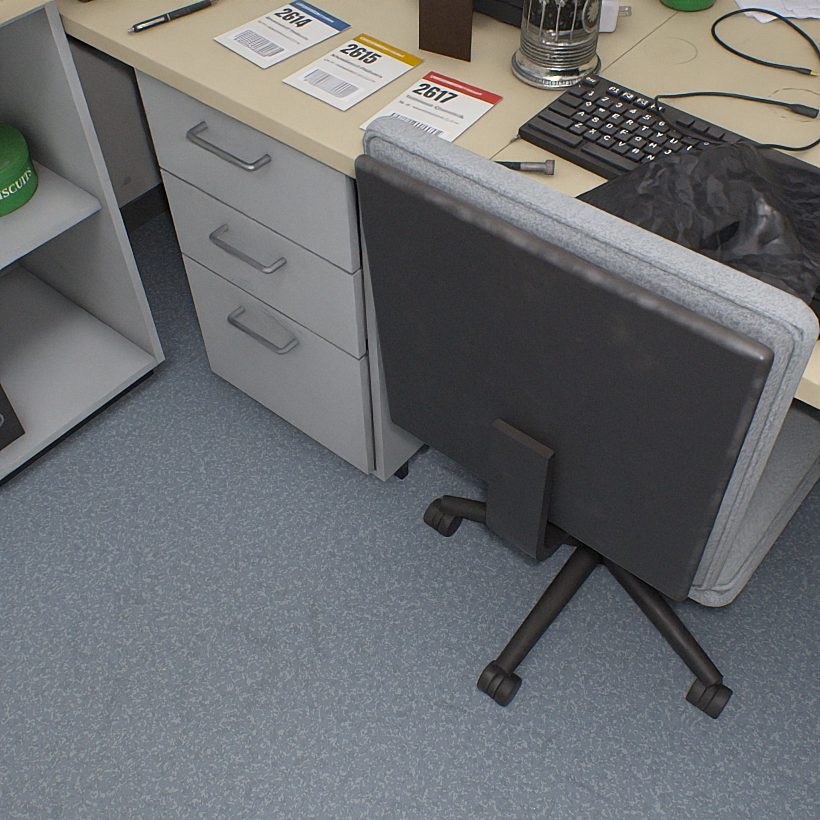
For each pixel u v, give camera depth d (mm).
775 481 1119
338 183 1177
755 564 1065
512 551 1602
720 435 767
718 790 1345
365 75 1188
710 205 916
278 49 1231
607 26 1239
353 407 1505
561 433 922
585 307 770
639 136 1063
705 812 1326
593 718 1413
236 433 1778
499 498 1060
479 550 1604
